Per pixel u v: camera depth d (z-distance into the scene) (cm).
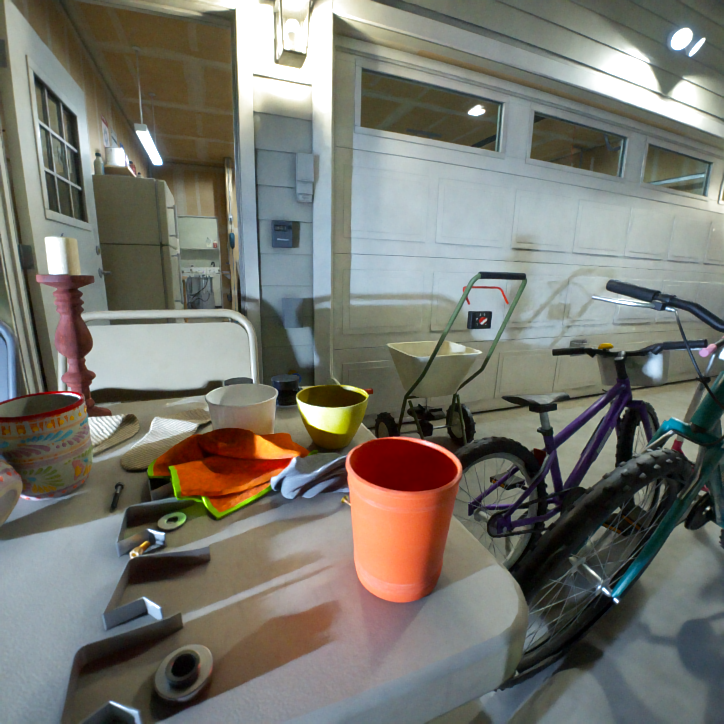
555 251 257.0
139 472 43.4
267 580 28.5
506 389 269.3
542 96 221.6
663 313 319.0
